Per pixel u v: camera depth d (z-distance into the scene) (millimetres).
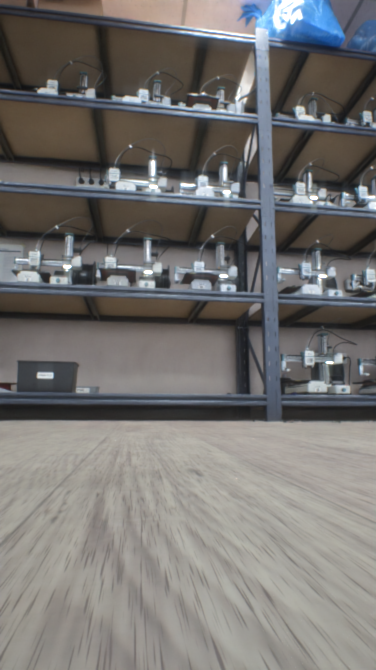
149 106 2209
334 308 2343
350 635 111
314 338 2790
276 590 139
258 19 2778
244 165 2827
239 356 2591
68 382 1925
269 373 2029
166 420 2063
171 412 2562
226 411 2611
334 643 107
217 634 111
